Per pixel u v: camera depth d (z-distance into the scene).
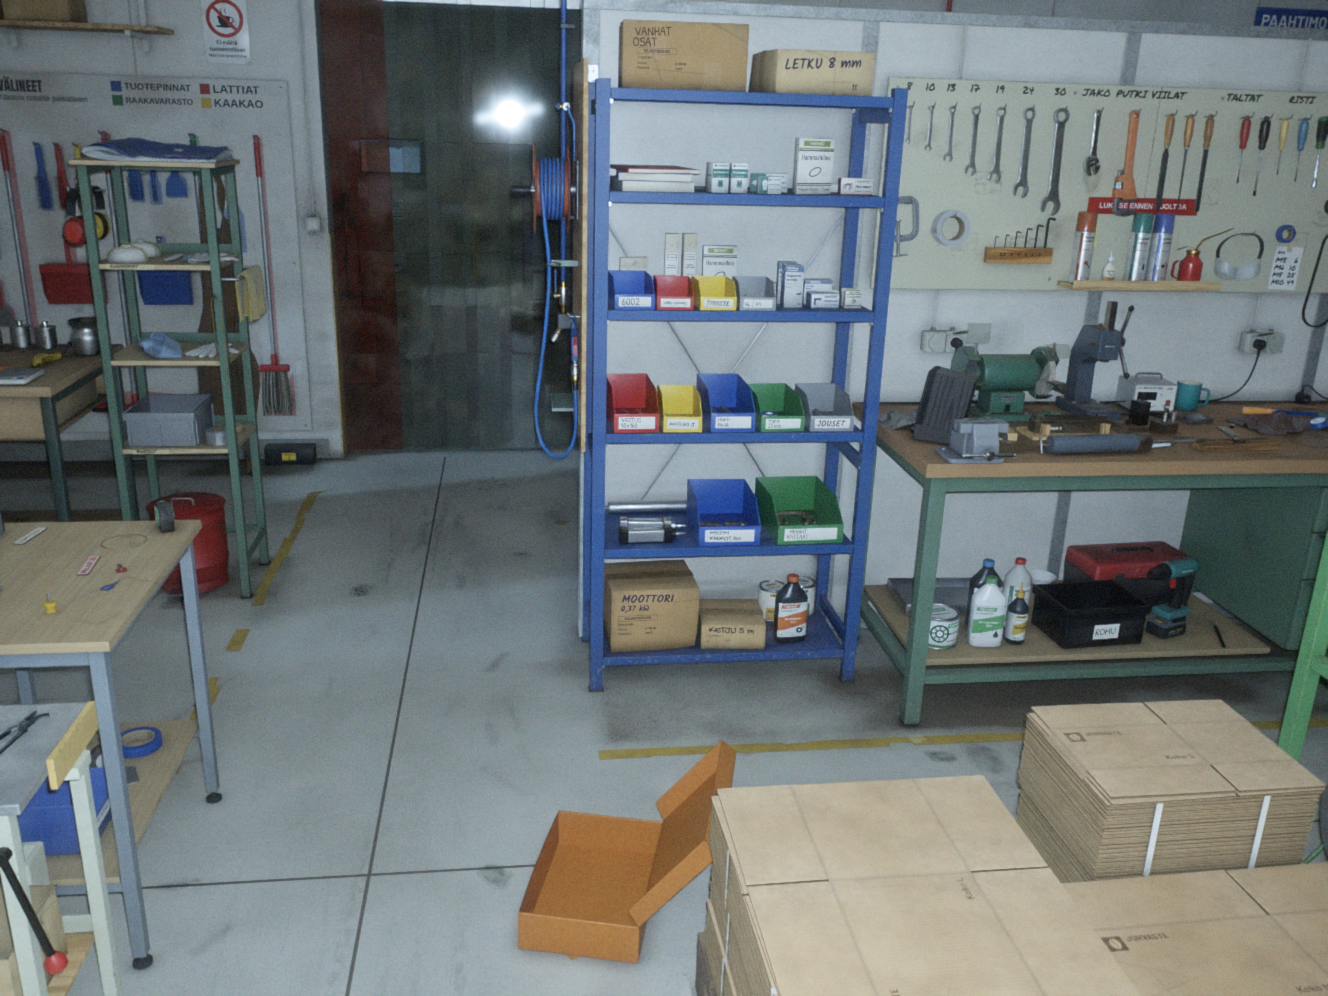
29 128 5.354
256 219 5.616
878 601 3.943
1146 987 1.796
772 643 3.780
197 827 2.919
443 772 3.196
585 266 3.382
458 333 9.632
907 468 3.453
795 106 3.543
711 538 3.576
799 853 2.035
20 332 4.244
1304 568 3.525
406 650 3.915
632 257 3.560
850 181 3.319
